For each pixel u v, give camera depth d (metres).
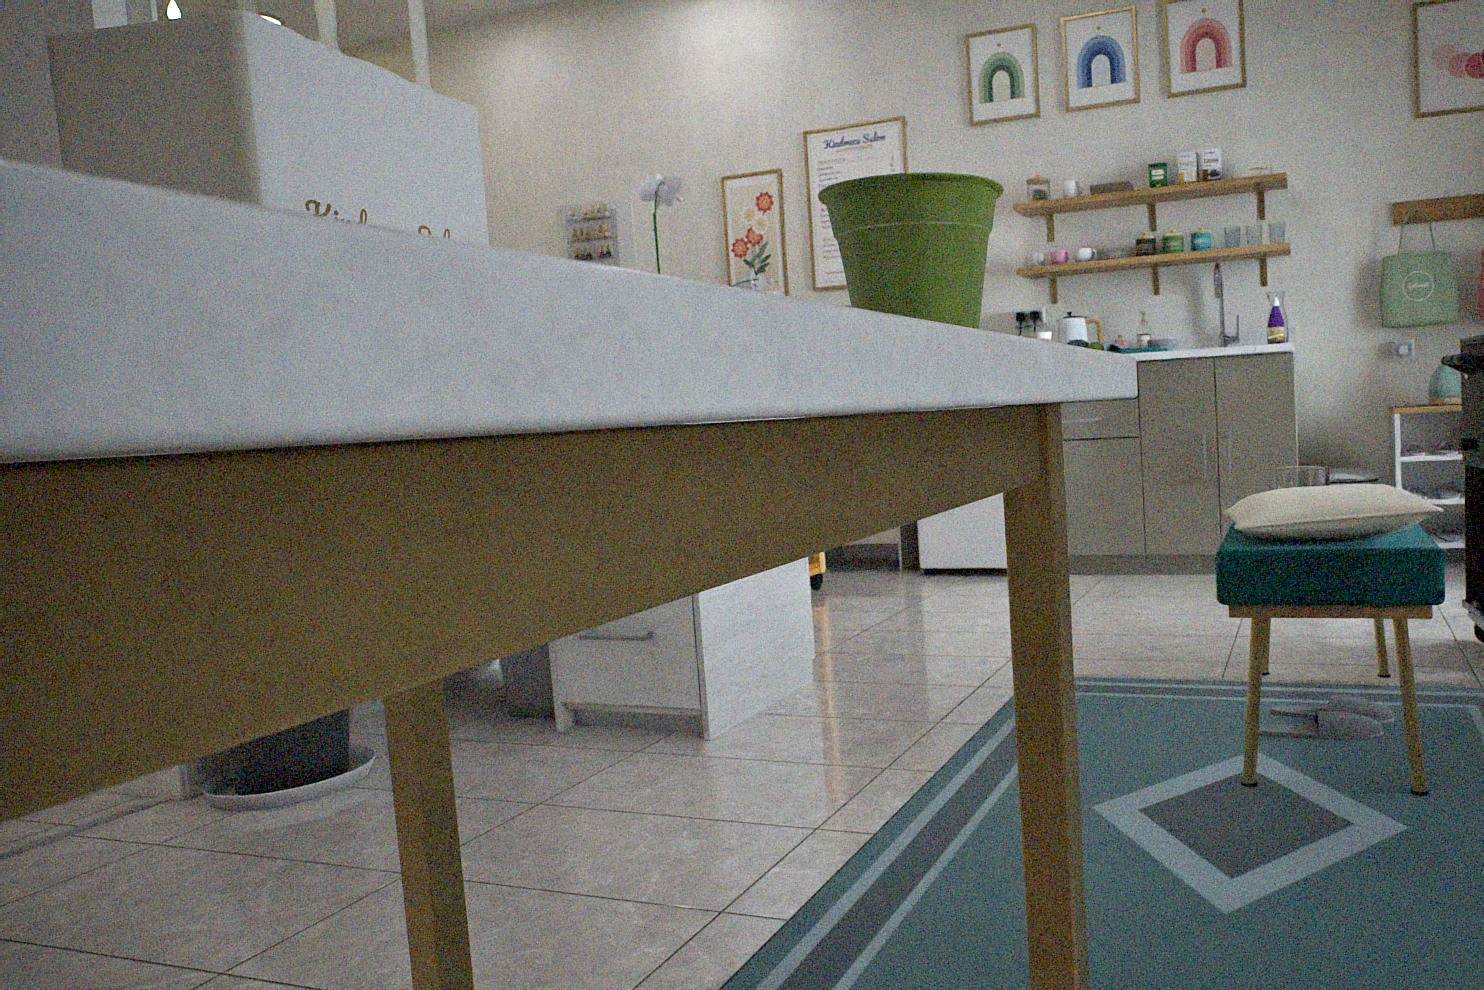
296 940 1.492
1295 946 1.322
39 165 2.097
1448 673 2.540
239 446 0.115
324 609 0.186
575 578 0.250
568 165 5.423
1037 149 4.640
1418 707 2.271
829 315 0.251
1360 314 4.280
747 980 1.312
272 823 1.960
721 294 0.206
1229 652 2.874
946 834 1.736
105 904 1.650
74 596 0.149
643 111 5.254
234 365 0.112
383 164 0.679
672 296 0.190
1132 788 1.896
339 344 0.124
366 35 5.643
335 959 1.430
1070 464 4.213
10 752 0.141
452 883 0.887
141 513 0.158
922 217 0.609
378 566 0.197
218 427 0.110
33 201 0.095
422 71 0.719
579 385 0.165
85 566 0.150
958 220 0.618
